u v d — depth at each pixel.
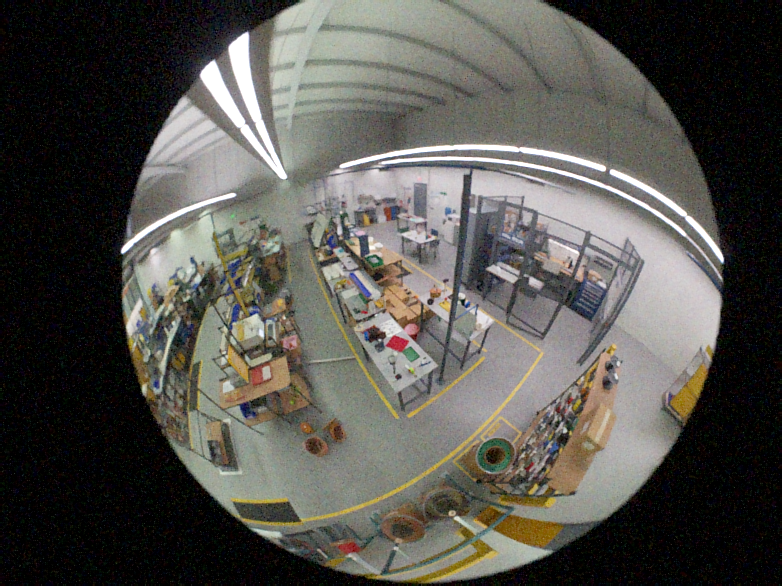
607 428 0.503
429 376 2.245
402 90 4.235
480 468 1.100
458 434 1.988
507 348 3.256
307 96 3.262
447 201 7.489
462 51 1.842
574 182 3.473
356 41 1.293
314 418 2.003
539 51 1.028
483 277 4.646
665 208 1.316
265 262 4.303
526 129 3.816
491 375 2.794
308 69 1.803
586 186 3.230
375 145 8.212
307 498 0.845
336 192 8.207
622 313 3.130
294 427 1.779
